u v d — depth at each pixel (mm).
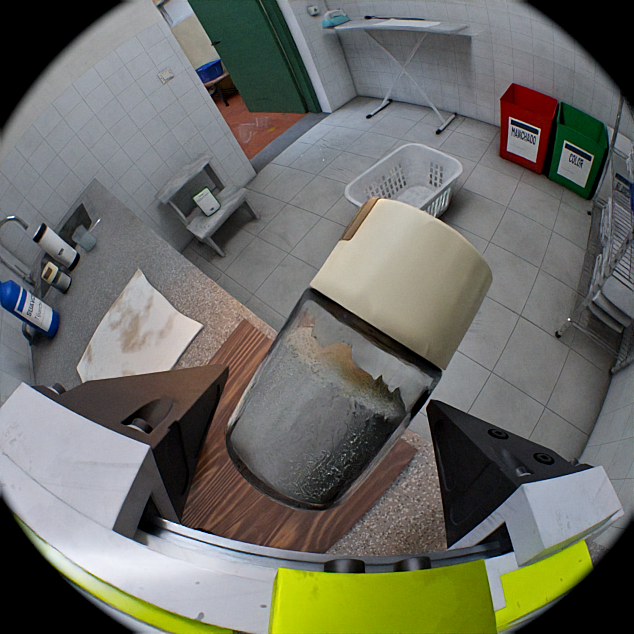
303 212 1829
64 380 541
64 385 534
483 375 1138
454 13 1087
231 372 413
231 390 401
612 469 528
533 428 970
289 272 1648
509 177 1531
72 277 736
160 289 543
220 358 428
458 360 1199
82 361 533
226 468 352
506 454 73
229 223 1999
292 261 1677
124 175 1413
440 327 87
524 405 1025
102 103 1026
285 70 2039
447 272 85
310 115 2440
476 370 1157
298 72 2035
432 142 1835
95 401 56
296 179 2007
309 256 1658
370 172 1461
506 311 1218
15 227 945
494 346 1173
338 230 1684
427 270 84
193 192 1864
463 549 51
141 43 934
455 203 1550
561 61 871
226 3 1411
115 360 497
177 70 1241
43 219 1098
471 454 79
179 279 536
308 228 1755
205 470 358
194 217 1876
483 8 904
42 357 629
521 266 1281
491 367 1141
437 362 91
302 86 2181
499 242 1371
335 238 1664
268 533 300
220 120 1695
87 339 566
